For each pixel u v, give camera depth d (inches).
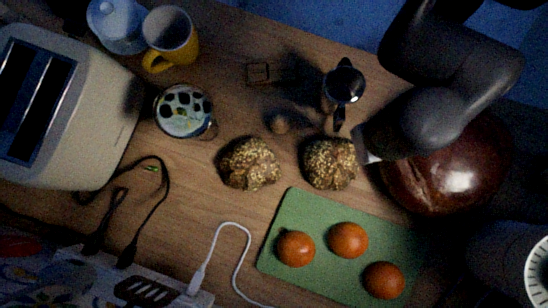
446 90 13.54
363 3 34.92
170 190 27.15
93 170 24.05
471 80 13.52
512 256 19.74
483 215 26.05
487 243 23.13
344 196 26.55
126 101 24.37
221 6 27.64
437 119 13.39
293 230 26.29
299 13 35.15
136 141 27.45
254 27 27.45
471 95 13.52
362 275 25.92
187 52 24.43
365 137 18.13
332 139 25.73
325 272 26.05
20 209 27.60
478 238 24.27
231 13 27.58
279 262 26.23
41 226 27.47
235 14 27.56
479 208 23.76
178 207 27.07
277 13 35.25
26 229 27.51
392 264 25.48
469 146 22.81
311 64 27.12
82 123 20.88
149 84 27.61
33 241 19.62
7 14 24.96
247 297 26.52
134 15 25.01
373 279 24.88
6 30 20.39
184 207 27.05
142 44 27.24
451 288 25.71
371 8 34.86
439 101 13.42
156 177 27.25
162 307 17.13
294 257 24.86
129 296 16.83
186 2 27.78
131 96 24.80
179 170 27.20
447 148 22.87
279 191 26.78
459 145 22.84
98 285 22.71
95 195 27.24
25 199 27.62
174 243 26.95
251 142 25.82
